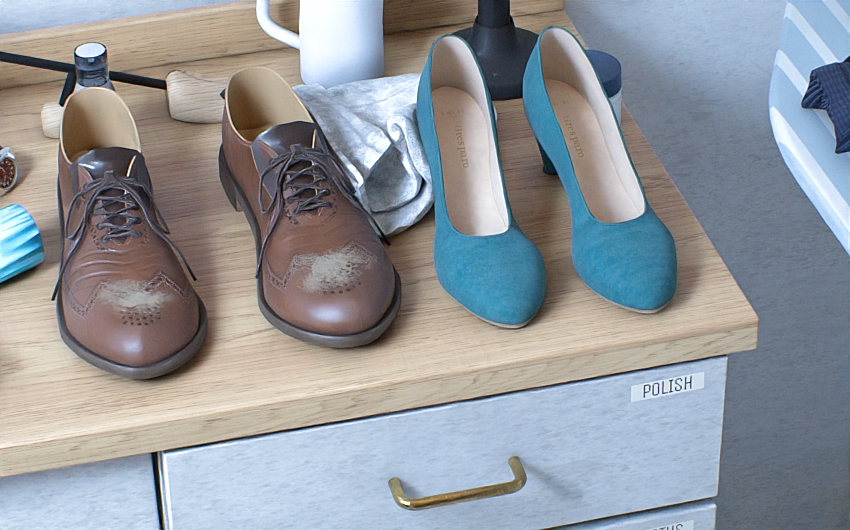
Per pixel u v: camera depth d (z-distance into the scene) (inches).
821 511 104.96
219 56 82.63
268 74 74.99
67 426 65.41
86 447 65.48
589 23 87.24
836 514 105.32
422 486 69.57
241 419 66.32
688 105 90.49
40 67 76.74
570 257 71.99
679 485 72.25
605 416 69.87
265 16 80.85
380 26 79.91
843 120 74.54
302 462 67.88
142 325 66.66
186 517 67.94
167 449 66.28
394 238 73.01
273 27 81.05
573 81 74.99
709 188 93.02
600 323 69.11
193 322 67.99
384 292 68.50
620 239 70.19
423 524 70.44
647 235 70.41
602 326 68.98
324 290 67.90
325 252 69.10
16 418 65.74
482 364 67.55
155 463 68.63
